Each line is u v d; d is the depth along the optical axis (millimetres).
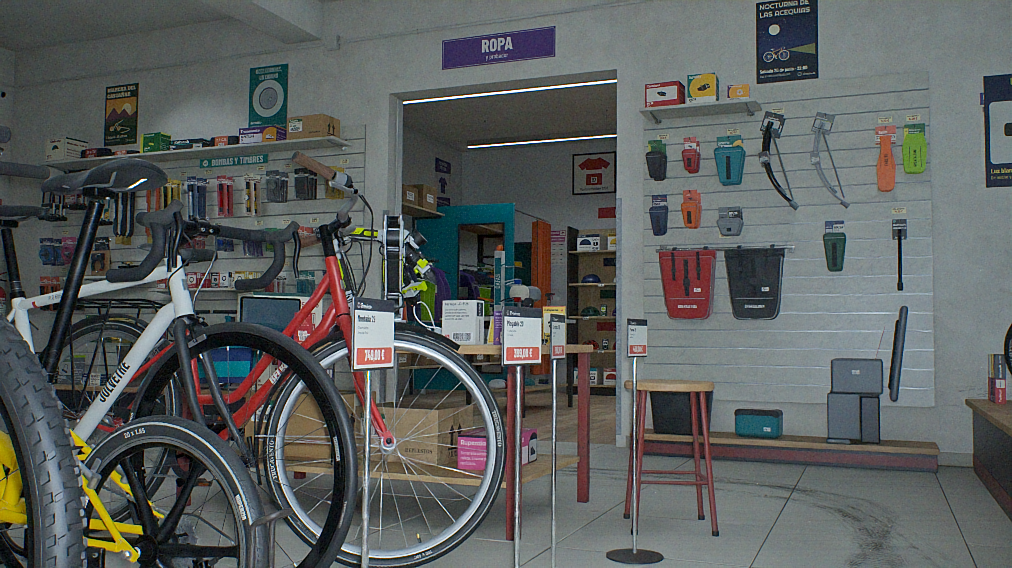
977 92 4756
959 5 4814
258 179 6421
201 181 6557
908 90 4877
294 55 6458
